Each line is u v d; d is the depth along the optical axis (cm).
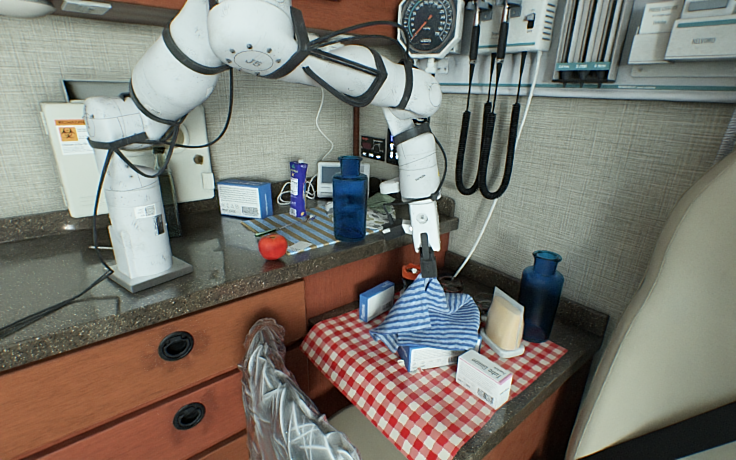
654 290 67.9
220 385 85.2
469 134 113.3
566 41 83.4
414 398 73.6
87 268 82.4
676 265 65.7
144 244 74.4
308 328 99.6
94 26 94.1
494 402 71.5
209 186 109.3
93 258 87.1
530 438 84.4
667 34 69.4
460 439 65.3
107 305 69.1
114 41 97.4
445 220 119.6
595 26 78.7
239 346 85.4
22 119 90.8
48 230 98.4
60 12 85.4
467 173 116.8
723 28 61.8
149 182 72.3
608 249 90.7
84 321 64.3
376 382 78.1
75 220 101.4
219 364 83.5
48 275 79.0
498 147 107.0
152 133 70.1
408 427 69.8
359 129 151.5
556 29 87.4
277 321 90.0
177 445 82.7
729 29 61.4
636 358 69.7
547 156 97.1
